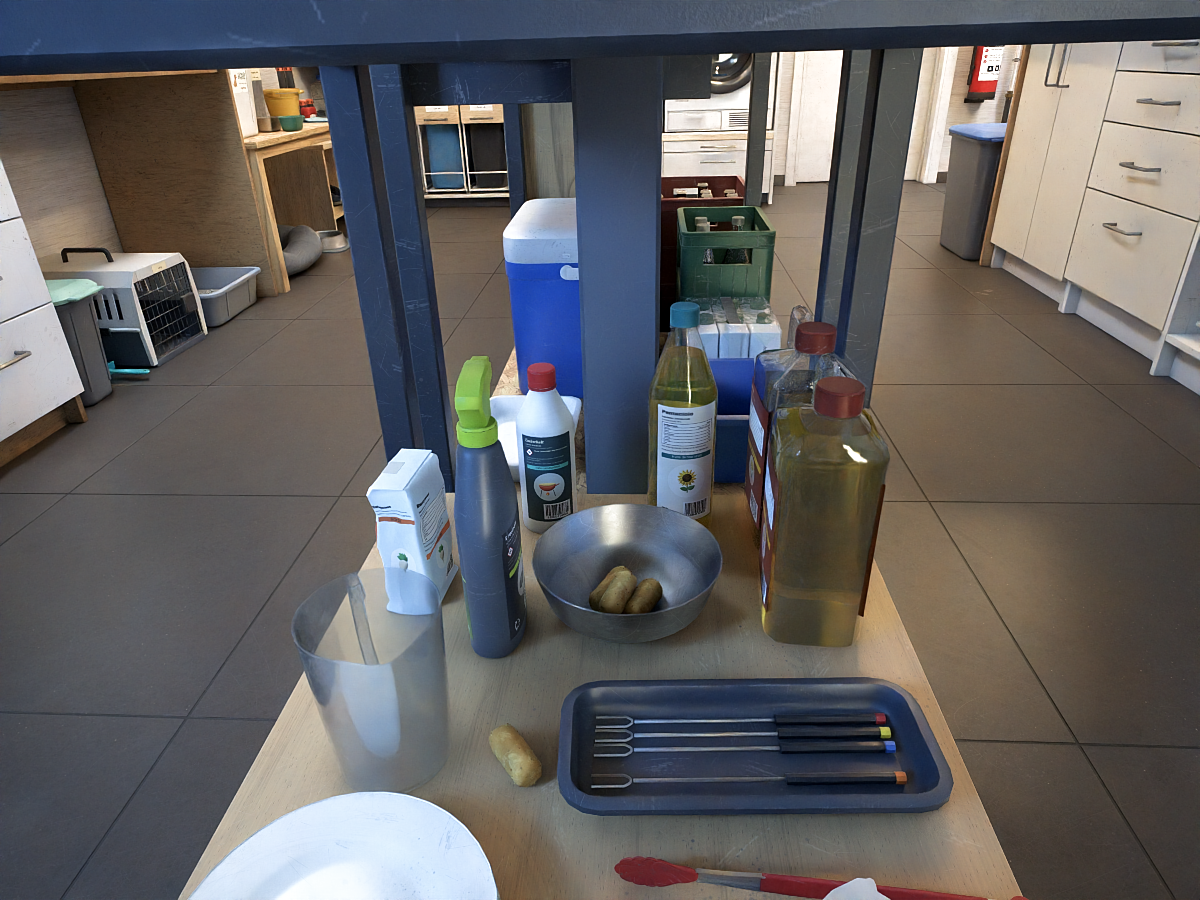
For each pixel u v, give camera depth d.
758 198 1.897
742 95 4.214
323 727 0.673
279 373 2.264
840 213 1.003
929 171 4.903
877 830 0.570
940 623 1.214
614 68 0.829
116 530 1.524
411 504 0.748
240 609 1.294
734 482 1.341
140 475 1.726
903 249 3.396
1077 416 1.860
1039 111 2.673
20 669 1.180
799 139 4.864
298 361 2.349
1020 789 0.942
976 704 1.065
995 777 0.959
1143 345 2.199
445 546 0.826
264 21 0.080
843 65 0.947
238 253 2.923
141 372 2.228
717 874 0.522
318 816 0.559
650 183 0.881
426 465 0.784
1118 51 2.224
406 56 0.082
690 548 0.818
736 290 1.683
